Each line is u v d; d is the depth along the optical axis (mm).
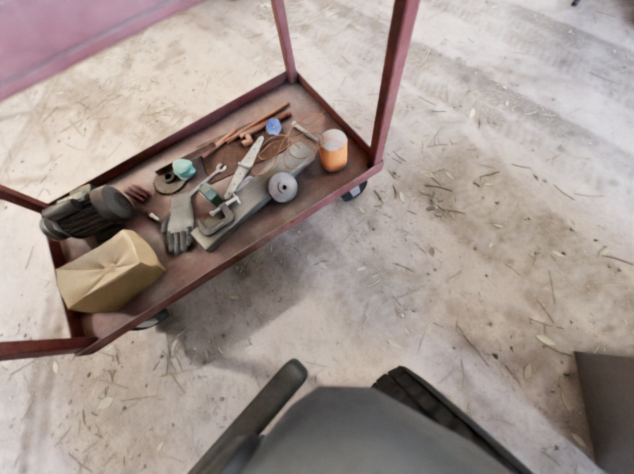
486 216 936
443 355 798
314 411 250
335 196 789
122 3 220
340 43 1335
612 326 777
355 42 1326
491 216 934
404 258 914
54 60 224
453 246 911
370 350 824
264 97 982
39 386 895
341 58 1296
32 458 819
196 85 1340
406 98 1163
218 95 1298
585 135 1006
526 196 946
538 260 864
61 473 797
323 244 965
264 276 946
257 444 264
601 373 680
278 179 773
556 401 729
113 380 876
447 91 1150
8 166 1281
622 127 1001
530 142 1021
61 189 1193
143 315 707
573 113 1045
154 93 1353
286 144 888
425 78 1192
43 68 224
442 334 818
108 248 729
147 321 829
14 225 1149
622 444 618
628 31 1162
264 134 914
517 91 1112
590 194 923
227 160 892
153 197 875
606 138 992
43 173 1240
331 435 220
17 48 207
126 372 880
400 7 399
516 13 1275
